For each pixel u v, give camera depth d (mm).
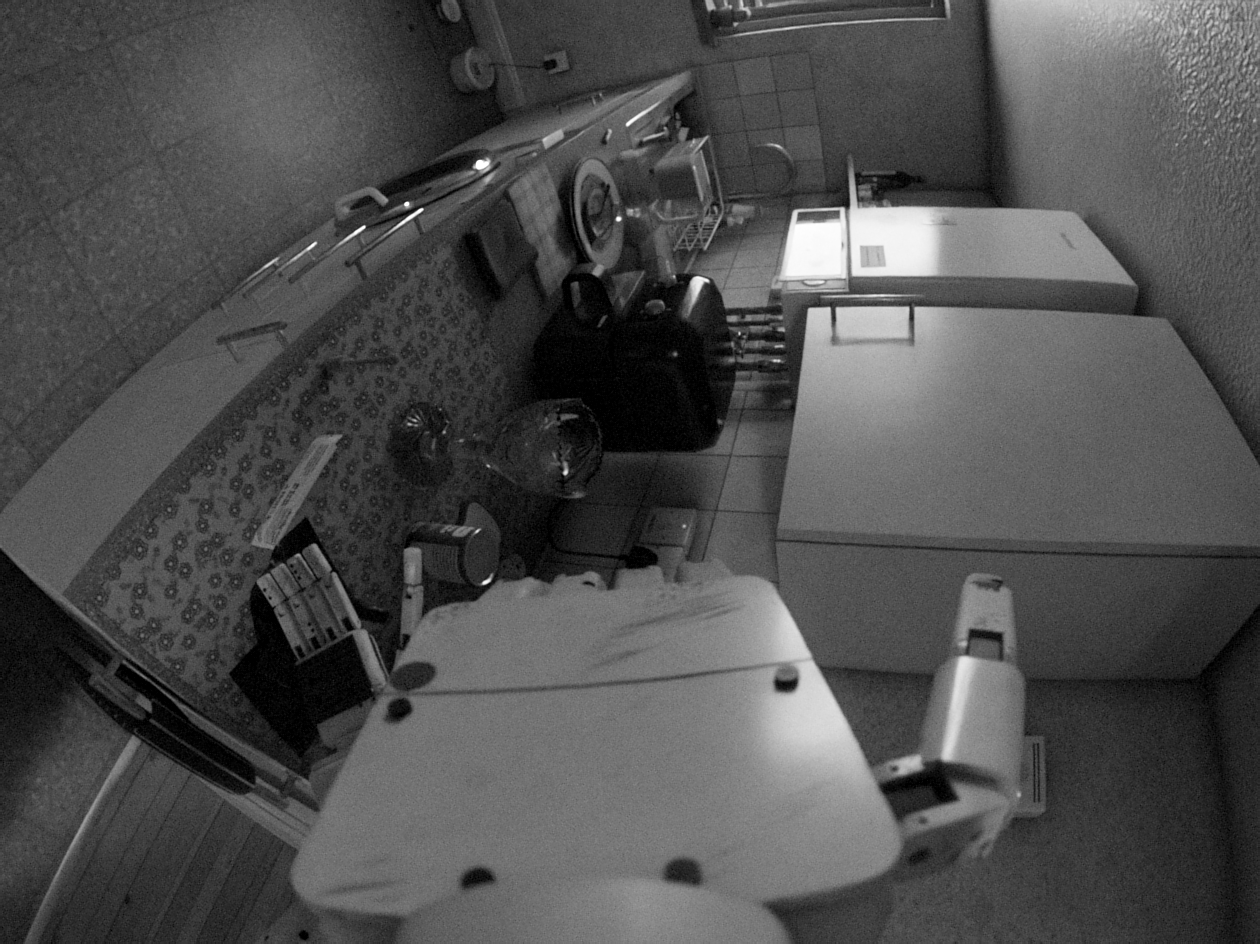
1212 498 465
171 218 1096
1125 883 439
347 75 1525
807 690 89
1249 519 427
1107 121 811
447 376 825
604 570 1038
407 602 466
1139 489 512
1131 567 490
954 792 72
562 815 70
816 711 84
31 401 832
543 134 1468
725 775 74
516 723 89
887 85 1799
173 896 1030
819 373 809
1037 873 499
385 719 91
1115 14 636
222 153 1190
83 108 806
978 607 125
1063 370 682
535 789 75
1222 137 457
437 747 84
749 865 59
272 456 558
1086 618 565
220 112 1152
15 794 716
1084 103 897
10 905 616
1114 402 613
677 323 922
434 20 1836
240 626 518
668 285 996
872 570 623
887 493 620
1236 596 454
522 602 129
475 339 881
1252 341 484
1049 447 596
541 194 1011
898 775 78
